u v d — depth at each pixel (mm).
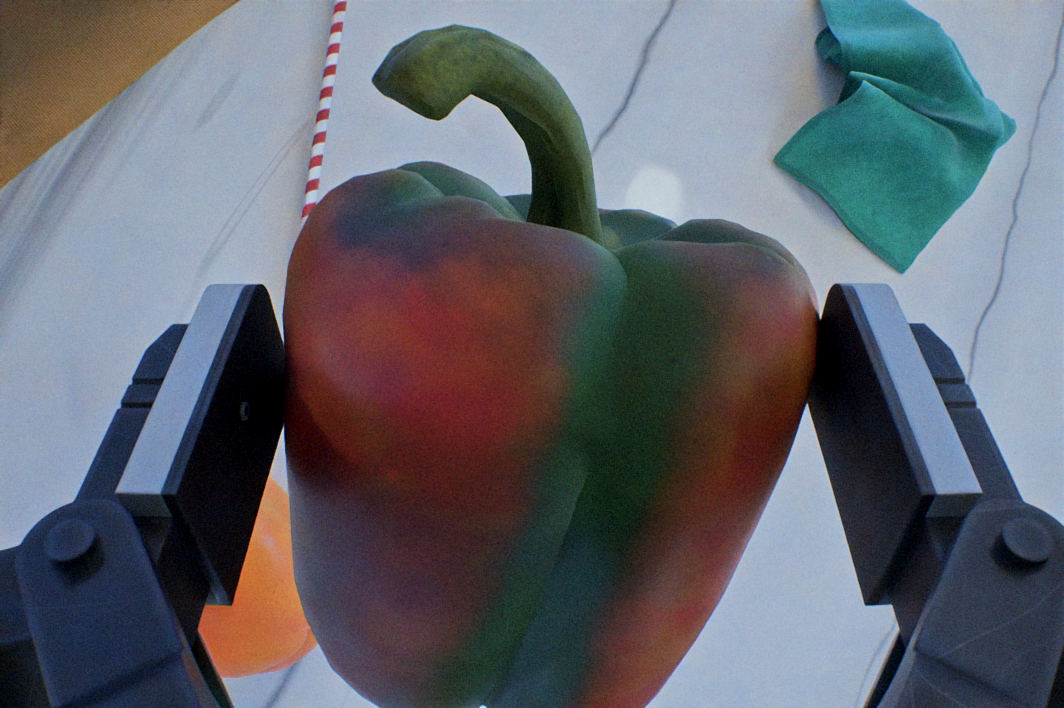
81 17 403
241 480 103
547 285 92
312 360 98
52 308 371
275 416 117
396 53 87
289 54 409
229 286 109
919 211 416
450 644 106
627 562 101
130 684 63
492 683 117
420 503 97
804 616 370
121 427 96
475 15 422
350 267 96
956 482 84
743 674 362
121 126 393
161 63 402
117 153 390
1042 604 73
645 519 100
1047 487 393
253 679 345
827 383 114
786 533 378
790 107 426
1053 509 391
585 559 103
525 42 421
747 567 373
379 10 418
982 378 403
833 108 399
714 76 426
